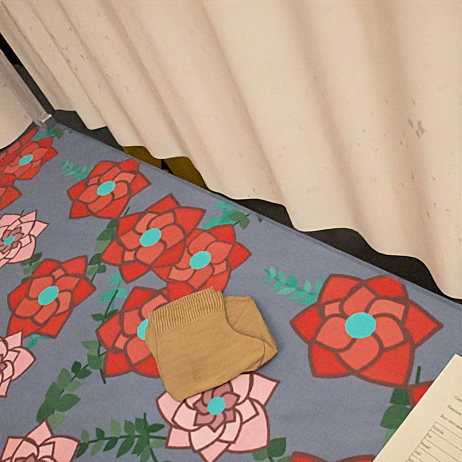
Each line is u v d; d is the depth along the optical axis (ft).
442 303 1.624
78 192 2.550
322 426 1.507
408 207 1.581
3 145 3.029
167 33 1.684
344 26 1.229
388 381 1.528
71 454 1.699
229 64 1.532
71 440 1.730
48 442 1.753
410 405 1.468
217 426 1.605
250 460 1.511
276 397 1.603
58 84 2.690
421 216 1.509
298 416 1.547
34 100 2.956
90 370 1.880
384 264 4.593
